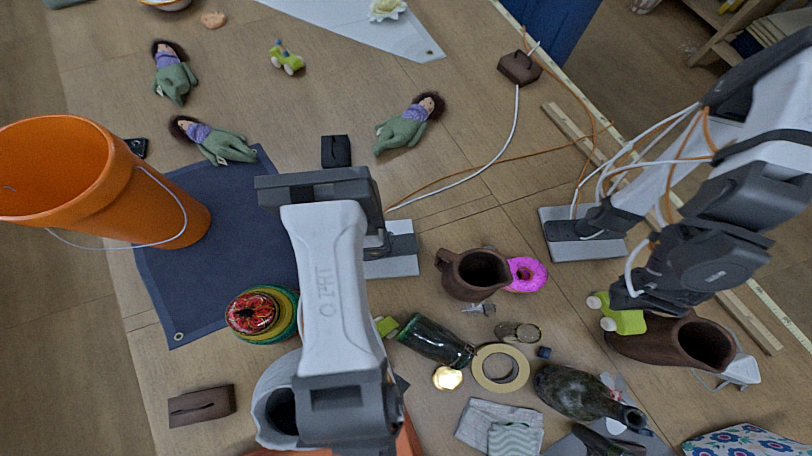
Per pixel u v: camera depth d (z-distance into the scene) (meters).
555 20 1.129
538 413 0.586
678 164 0.445
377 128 0.783
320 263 0.210
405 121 0.750
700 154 0.426
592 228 0.622
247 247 0.704
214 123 0.812
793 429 0.578
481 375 0.591
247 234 0.713
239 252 0.700
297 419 0.200
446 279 0.577
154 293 0.673
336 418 0.200
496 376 0.614
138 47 0.898
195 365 0.629
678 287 0.378
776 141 0.283
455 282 0.519
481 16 0.914
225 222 0.724
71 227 0.487
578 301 0.656
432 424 0.590
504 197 0.733
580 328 0.639
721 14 1.631
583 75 1.630
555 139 0.780
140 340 0.646
